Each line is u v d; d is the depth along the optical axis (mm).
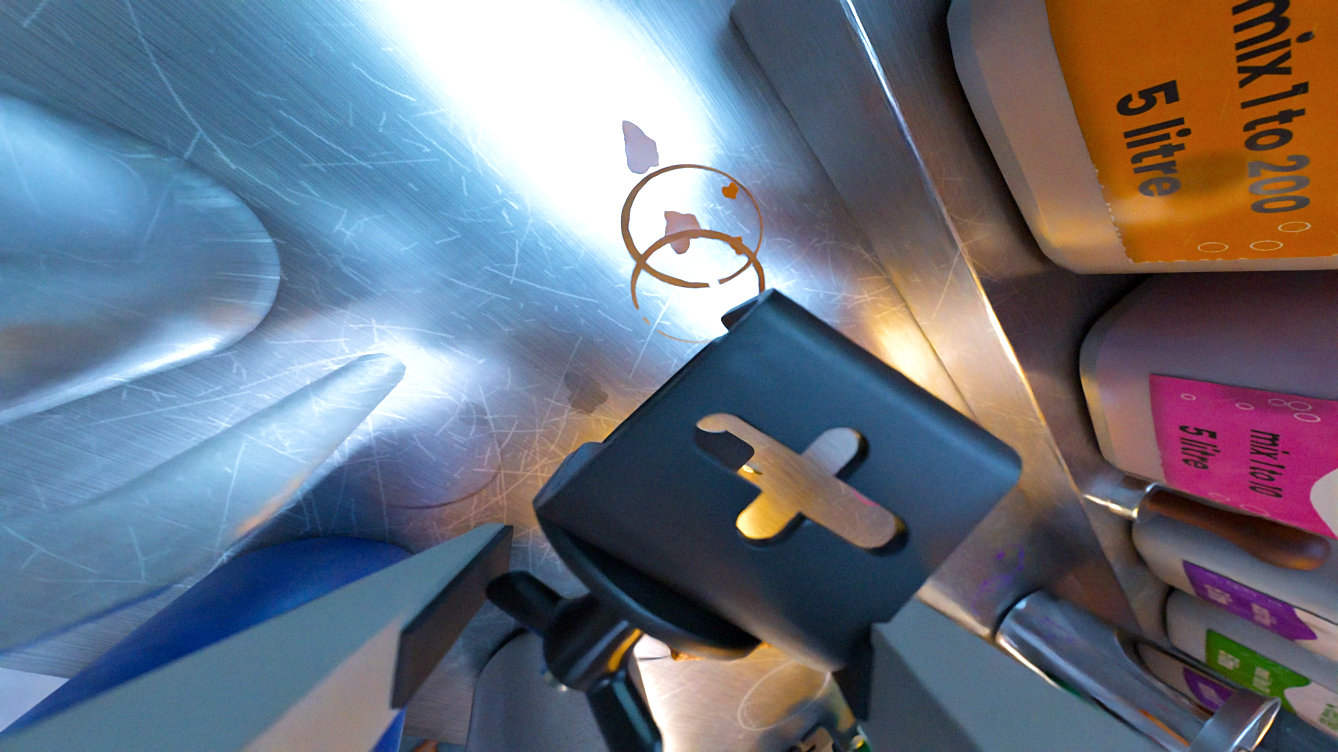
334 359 143
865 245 220
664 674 251
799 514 55
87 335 119
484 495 177
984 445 57
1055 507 338
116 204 114
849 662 54
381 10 124
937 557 55
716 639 54
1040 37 123
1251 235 135
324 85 124
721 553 52
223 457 139
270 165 124
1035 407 241
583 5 143
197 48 112
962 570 360
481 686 181
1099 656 353
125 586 138
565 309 169
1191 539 313
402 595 54
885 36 137
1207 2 97
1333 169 109
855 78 147
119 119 110
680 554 51
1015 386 236
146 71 110
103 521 132
